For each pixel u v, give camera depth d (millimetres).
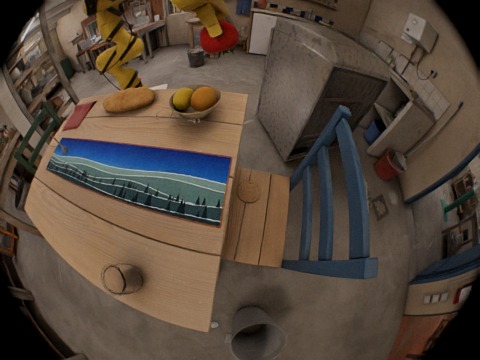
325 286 833
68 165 335
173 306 219
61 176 312
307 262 354
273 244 572
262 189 681
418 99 788
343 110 330
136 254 260
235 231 589
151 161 367
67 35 1349
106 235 266
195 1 95
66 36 1354
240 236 581
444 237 885
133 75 573
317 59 591
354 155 279
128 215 298
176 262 265
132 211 303
